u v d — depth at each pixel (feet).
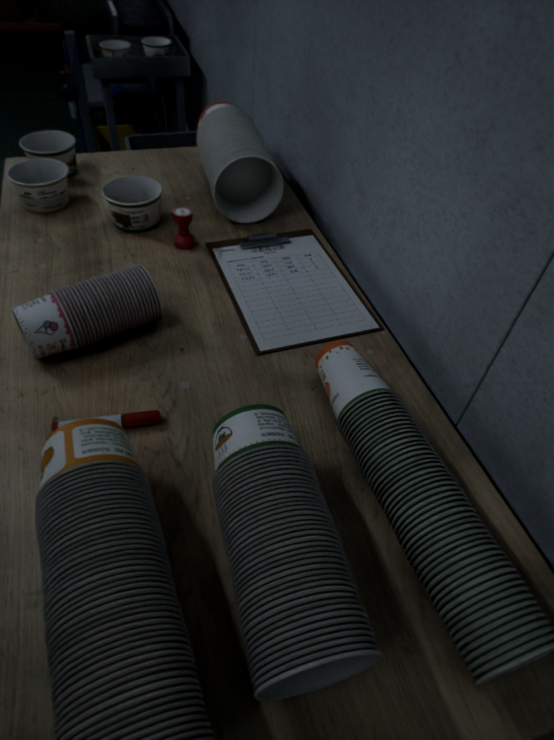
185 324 2.628
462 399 2.402
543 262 1.796
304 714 1.487
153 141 5.844
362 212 3.025
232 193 3.403
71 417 2.168
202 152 3.450
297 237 3.261
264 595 1.393
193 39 6.651
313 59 3.293
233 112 3.490
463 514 1.657
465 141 2.067
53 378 2.312
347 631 1.323
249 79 4.666
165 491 1.957
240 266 2.997
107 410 2.207
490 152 1.945
